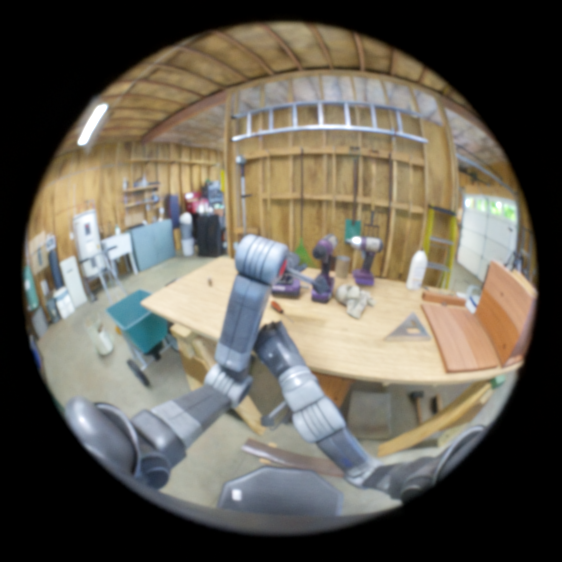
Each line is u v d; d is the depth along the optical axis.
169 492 0.289
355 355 0.456
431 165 1.369
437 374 0.331
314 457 0.621
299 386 0.269
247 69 1.216
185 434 0.173
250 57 0.944
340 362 0.439
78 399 0.066
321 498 0.310
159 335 1.046
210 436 0.767
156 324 1.000
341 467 0.201
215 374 0.351
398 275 2.074
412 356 0.415
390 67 0.685
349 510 0.256
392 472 0.136
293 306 0.694
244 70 1.237
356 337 0.522
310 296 0.760
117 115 1.147
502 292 0.310
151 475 0.073
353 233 1.965
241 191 2.413
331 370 0.418
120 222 2.876
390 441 0.594
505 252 1.539
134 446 0.086
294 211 2.266
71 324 1.370
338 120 1.582
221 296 0.762
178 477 0.436
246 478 0.421
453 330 0.447
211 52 0.665
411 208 1.603
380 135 1.484
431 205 1.446
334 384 0.833
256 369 1.303
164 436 0.144
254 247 0.267
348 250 2.218
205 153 4.720
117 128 1.559
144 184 2.938
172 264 3.515
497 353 0.262
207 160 4.904
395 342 0.480
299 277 0.338
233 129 2.043
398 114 1.147
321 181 2.001
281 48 0.772
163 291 0.795
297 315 0.641
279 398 1.067
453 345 0.386
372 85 1.252
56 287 1.360
